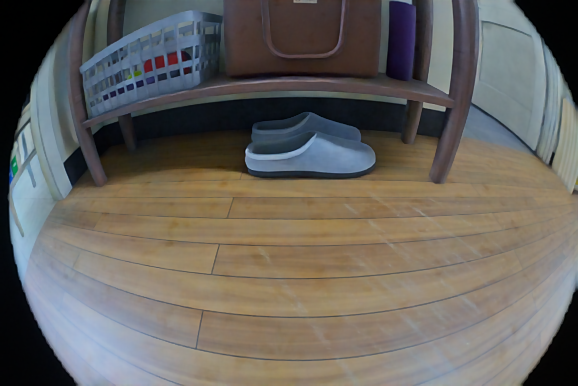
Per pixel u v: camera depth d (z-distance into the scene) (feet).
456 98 1.110
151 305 0.796
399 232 1.168
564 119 1.300
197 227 1.195
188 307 0.822
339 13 0.977
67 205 1.300
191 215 1.269
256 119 2.179
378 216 1.268
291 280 0.961
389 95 1.161
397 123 2.182
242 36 1.046
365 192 1.440
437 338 0.682
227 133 2.182
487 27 2.660
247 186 1.487
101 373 0.397
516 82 2.544
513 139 2.819
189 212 1.288
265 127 1.951
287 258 1.054
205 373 0.600
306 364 0.665
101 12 0.926
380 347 0.699
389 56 1.382
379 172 1.625
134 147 2.024
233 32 1.023
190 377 0.572
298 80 1.141
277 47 1.113
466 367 0.520
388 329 0.757
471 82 0.996
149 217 1.243
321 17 0.996
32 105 0.542
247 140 2.033
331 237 1.154
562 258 0.713
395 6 1.069
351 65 1.198
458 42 0.888
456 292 0.841
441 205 1.336
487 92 3.793
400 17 1.108
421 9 1.152
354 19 0.999
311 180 1.538
